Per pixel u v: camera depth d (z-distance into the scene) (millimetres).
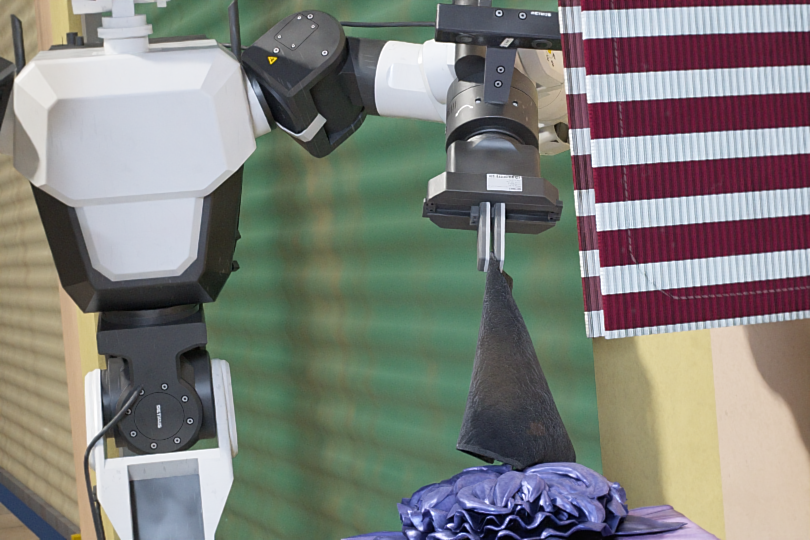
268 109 1958
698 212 902
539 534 1299
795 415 1630
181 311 1990
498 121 1537
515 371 1437
